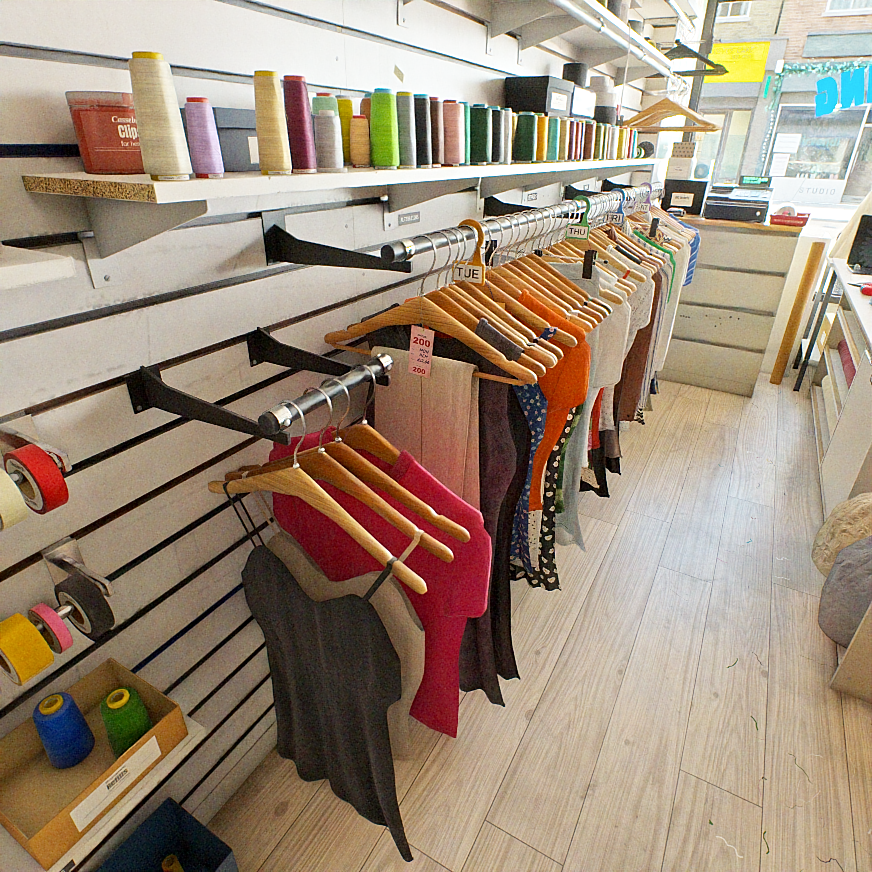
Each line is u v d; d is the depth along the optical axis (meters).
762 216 2.996
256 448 1.074
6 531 0.710
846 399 2.315
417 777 1.315
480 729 1.427
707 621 1.769
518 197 1.884
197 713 1.106
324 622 0.874
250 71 0.860
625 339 1.456
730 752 1.382
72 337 0.724
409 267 0.871
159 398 0.822
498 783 1.306
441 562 0.914
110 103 0.611
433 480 0.861
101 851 0.971
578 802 1.270
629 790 1.296
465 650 1.328
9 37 0.590
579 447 1.558
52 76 0.633
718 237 3.112
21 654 0.636
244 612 1.158
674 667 1.609
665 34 2.893
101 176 0.610
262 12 0.853
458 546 0.882
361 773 1.025
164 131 0.536
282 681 1.062
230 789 1.257
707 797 1.284
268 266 0.990
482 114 1.090
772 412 3.200
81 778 0.766
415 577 0.719
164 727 0.783
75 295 0.715
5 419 0.683
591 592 1.877
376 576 0.860
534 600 1.839
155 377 0.810
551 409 1.212
